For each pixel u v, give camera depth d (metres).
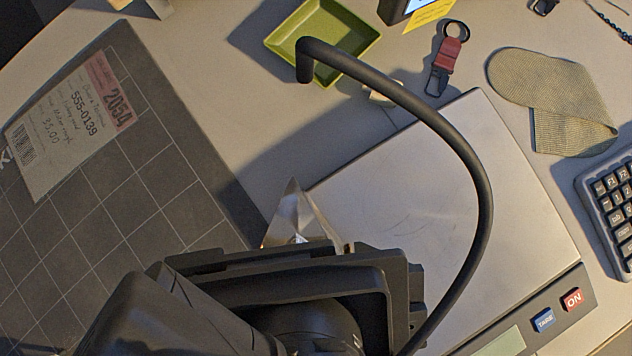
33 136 0.415
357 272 0.214
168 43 0.414
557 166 0.478
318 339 0.186
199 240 0.464
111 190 0.442
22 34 1.100
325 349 0.183
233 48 0.424
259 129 0.447
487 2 0.429
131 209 0.449
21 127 0.410
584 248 0.502
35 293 0.457
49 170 0.427
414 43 0.437
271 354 0.145
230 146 0.449
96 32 0.399
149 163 0.440
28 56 0.393
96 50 0.402
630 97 0.464
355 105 0.450
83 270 0.458
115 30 0.399
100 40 0.400
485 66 0.448
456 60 0.445
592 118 0.456
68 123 0.417
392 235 0.444
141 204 0.449
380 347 0.247
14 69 0.395
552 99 0.455
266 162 0.456
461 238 0.449
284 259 0.225
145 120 0.429
